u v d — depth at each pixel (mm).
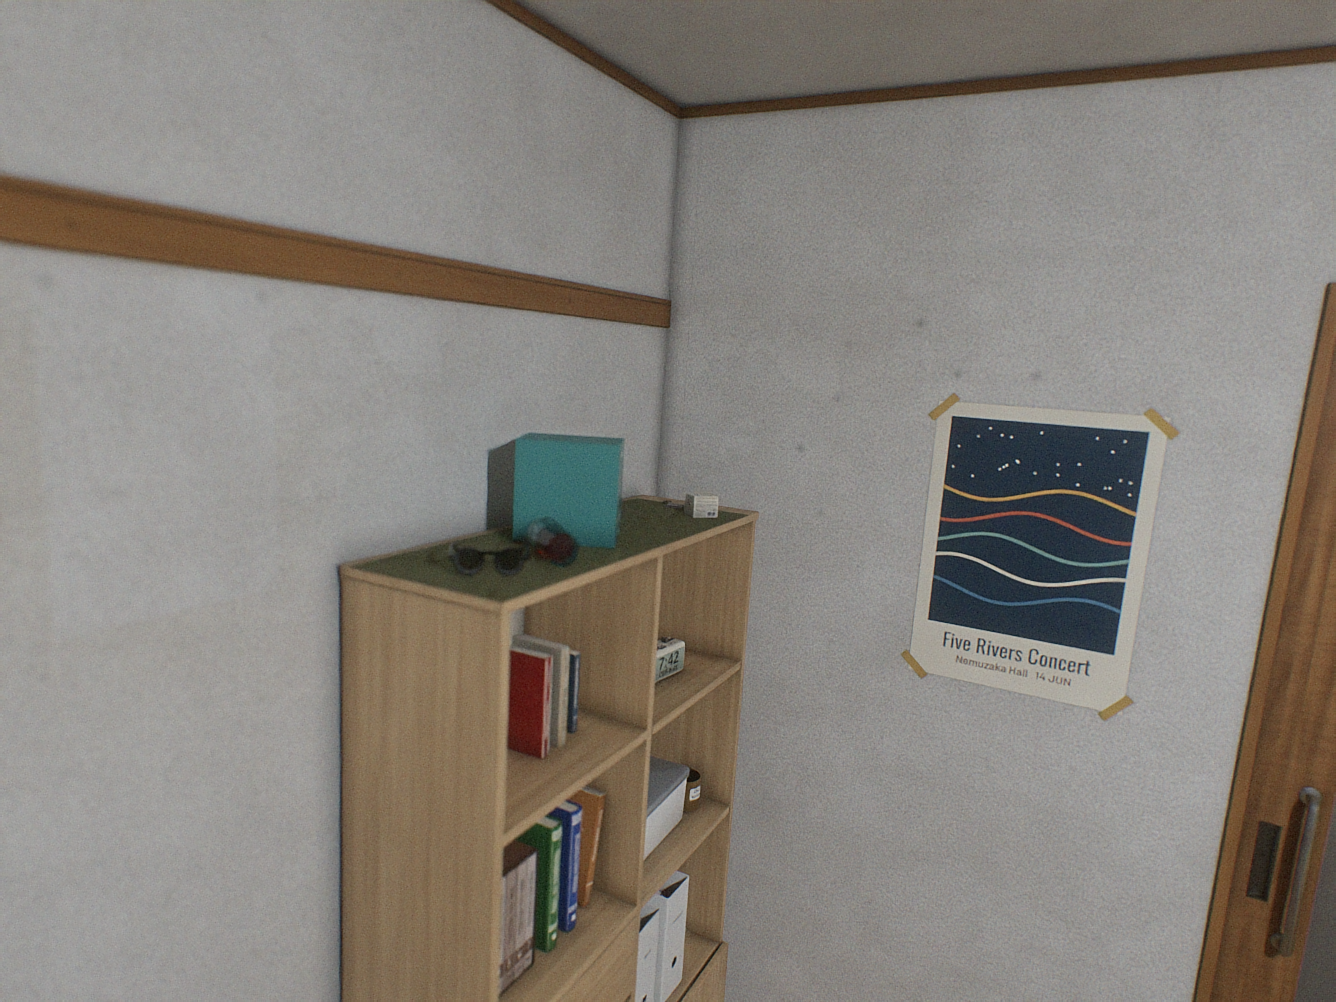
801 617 1995
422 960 1278
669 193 1990
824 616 1968
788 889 2100
